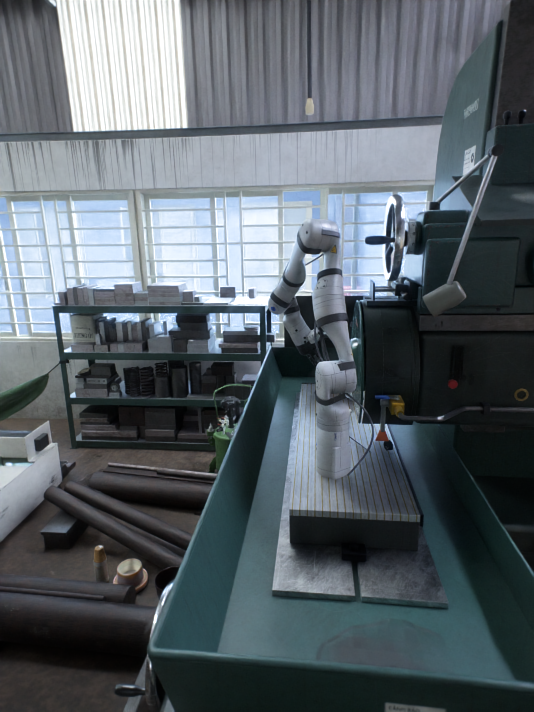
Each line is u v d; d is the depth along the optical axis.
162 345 3.618
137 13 3.712
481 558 1.169
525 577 0.991
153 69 3.795
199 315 3.602
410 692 0.691
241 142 3.728
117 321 3.747
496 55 1.462
